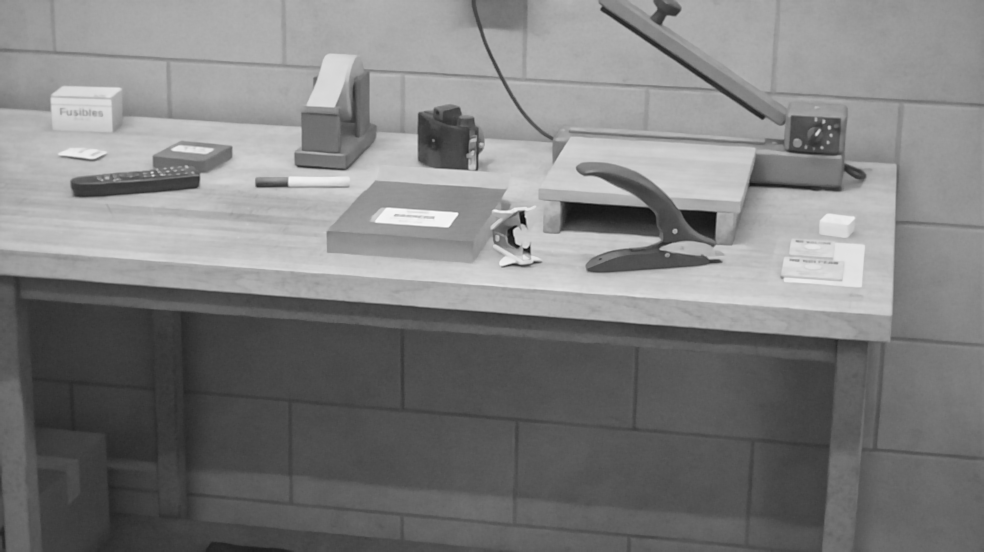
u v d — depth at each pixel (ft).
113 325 12.135
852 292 8.940
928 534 11.591
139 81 11.636
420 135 10.761
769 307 8.771
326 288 9.122
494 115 11.312
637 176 9.034
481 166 10.794
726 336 9.013
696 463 11.719
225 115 11.603
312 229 9.696
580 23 11.067
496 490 12.003
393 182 10.113
